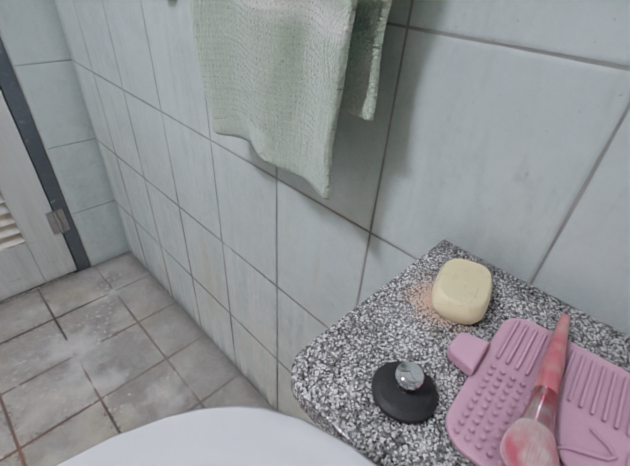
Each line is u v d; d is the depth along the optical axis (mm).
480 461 239
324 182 409
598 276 336
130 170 1169
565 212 335
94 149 1319
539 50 302
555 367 278
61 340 1234
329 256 610
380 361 299
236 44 447
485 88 342
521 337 318
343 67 335
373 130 449
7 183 1186
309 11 356
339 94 351
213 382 1146
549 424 241
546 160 329
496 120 346
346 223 549
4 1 993
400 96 406
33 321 1288
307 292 703
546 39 296
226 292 996
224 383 1146
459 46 343
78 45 1061
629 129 281
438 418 264
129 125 1022
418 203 444
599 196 312
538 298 366
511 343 316
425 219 446
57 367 1156
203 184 838
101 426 1024
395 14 374
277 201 655
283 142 450
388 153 447
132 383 1129
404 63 388
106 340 1244
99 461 194
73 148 1270
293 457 201
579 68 288
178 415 216
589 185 314
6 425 1012
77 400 1077
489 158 364
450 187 406
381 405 264
